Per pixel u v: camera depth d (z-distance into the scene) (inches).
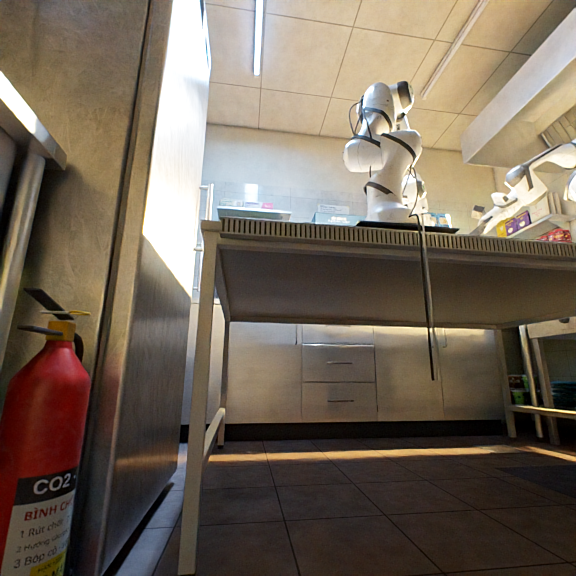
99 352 27.24
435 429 88.92
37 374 19.57
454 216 130.36
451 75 103.75
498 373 92.53
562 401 89.19
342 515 38.51
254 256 39.45
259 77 104.83
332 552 30.46
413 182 58.13
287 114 119.62
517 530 35.00
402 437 87.14
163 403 39.77
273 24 88.98
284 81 106.20
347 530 34.79
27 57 32.17
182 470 56.11
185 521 26.41
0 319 23.87
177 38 39.21
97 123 31.59
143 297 30.40
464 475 54.24
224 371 76.42
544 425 109.76
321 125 124.79
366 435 85.90
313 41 93.43
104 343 27.46
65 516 19.42
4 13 32.95
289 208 120.60
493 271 44.60
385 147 41.99
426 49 95.54
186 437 79.61
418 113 118.83
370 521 36.97
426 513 39.20
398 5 84.24
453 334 93.37
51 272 27.74
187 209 49.80
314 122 123.33
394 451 71.10
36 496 18.21
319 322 82.84
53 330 20.46
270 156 124.64
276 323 86.71
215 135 123.33
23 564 17.40
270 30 90.53
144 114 32.55
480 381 91.17
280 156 125.28
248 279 49.00
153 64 34.08
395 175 41.09
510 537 33.47
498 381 91.95
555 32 70.26
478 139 92.87
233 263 41.98
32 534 17.83
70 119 31.28
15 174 29.27
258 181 121.38
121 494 26.81
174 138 39.78
